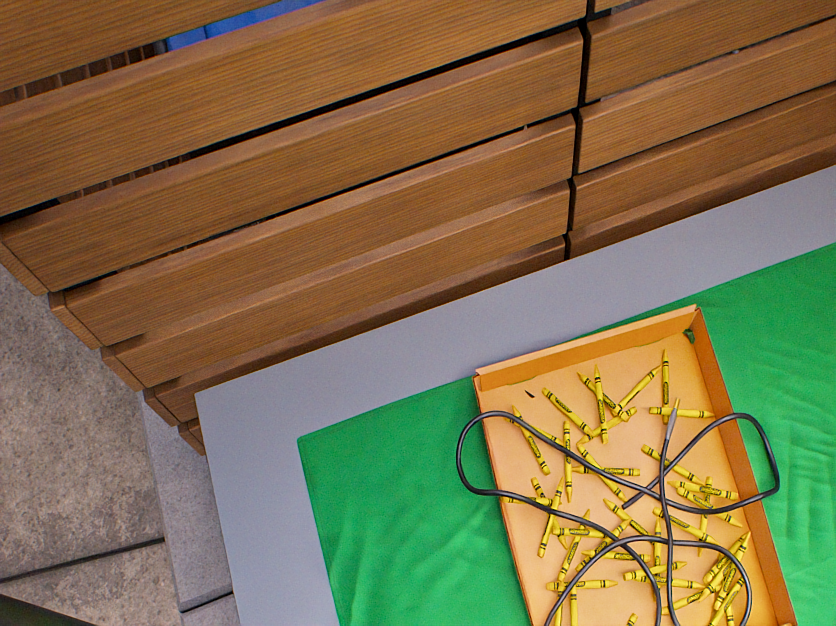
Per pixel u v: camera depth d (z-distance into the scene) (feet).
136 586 5.637
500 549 2.935
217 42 2.297
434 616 2.876
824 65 3.413
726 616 2.870
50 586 5.635
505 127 2.999
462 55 2.627
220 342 3.491
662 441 3.027
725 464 3.007
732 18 2.954
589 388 3.077
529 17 2.596
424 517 2.963
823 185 3.309
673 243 3.242
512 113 2.948
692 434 3.034
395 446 3.028
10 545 5.703
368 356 3.118
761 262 3.223
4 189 2.411
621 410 2.997
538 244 3.862
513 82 2.816
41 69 2.134
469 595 2.895
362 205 3.073
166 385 3.680
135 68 2.275
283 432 3.043
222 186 2.724
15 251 2.631
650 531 2.944
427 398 3.075
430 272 3.635
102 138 2.386
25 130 2.269
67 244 2.688
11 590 5.627
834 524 2.963
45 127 2.285
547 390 3.046
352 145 2.786
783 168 4.021
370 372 3.102
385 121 2.748
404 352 3.123
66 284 2.845
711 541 2.880
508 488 2.981
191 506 5.331
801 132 3.797
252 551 2.933
